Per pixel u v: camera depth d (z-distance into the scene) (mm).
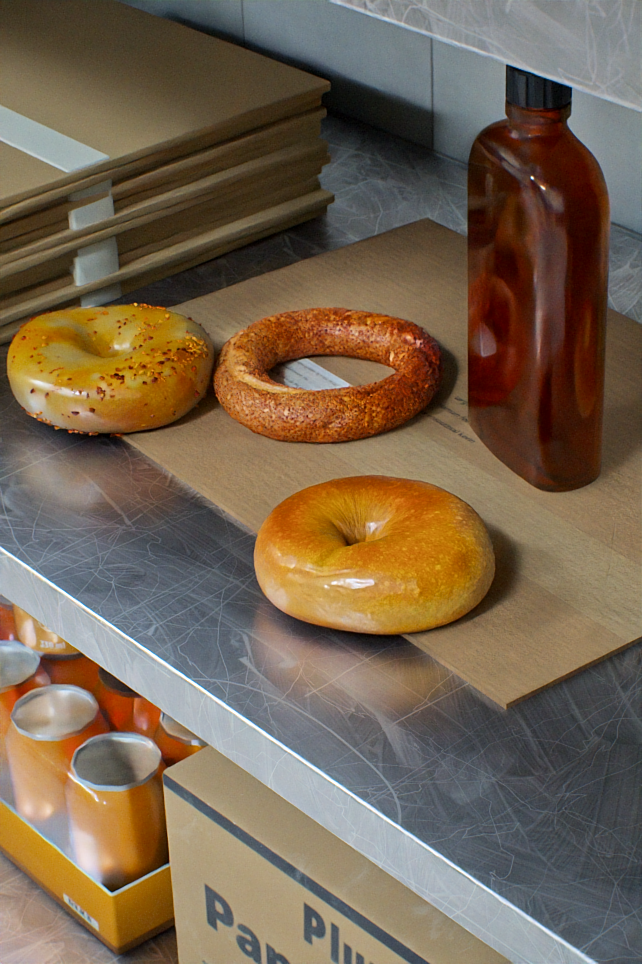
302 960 1227
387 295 1349
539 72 667
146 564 1113
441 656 1034
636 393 1237
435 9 691
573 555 1102
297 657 1042
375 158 1534
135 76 1431
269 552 1058
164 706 1056
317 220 1451
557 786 956
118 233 1342
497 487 1158
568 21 649
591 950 871
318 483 1167
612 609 1061
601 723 992
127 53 1467
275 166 1401
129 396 1195
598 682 1018
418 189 1487
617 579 1083
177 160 1359
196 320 1329
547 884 904
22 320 1322
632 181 1406
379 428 1199
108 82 1423
